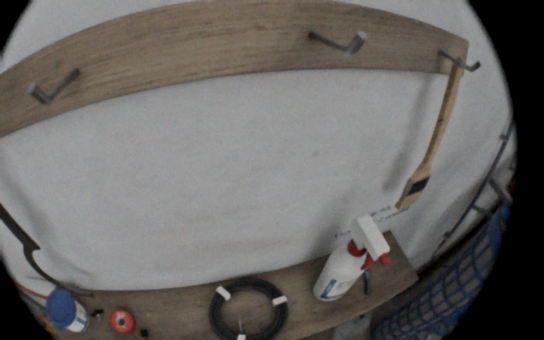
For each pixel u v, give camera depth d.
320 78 0.247
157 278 0.422
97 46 0.156
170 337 0.363
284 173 0.319
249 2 0.168
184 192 0.299
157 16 0.157
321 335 0.637
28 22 0.123
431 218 0.639
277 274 0.485
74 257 0.337
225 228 0.361
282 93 0.249
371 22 0.195
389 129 0.319
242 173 0.302
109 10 0.155
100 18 0.156
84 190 0.259
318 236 0.447
